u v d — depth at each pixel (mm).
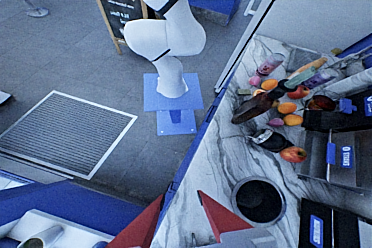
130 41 345
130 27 326
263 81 562
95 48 1686
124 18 1241
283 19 665
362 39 657
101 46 1708
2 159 1061
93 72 1543
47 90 1403
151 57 401
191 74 757
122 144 1258
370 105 376
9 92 1357
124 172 1167
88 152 1199
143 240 79
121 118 1352
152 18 1380
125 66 1618
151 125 1356
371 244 268
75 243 564
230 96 516
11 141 1178
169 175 1190
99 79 1514
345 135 389
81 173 1129
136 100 1452
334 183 361
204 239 337
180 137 1335
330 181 366
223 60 1807
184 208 359
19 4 1875
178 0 260
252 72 576
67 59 1581
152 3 258
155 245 324
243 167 415
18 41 1620
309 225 346
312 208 356
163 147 1281
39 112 1300
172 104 671
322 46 730
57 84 1441
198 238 337
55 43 1660
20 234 559
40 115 1289
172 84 568
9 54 1536
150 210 122
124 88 1497
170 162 1234
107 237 587
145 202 1072
